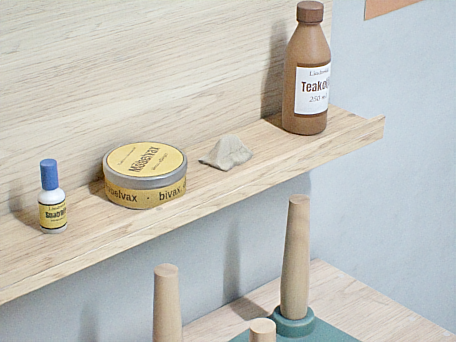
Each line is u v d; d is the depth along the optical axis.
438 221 1.702
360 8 1.350
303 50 1.171
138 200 1.049
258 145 1.196
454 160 1.665
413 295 1.737
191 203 1.058
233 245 1.350
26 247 0.988
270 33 1.219
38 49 0.997
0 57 0.970
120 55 1.071
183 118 1.171
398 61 1.454
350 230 1.530
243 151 1.164
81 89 1.052
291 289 1.249
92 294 1.202
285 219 1.408
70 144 1.069
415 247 1.682
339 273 1.451
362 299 1.394
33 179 1.053
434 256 1.737
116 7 1.044
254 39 1.203
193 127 1.187
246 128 1.237
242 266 1.380
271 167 1.127
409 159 1.570
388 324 1.343
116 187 1.053
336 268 1.463
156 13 1.084
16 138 1.018
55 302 1.165
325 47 1.180
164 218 1.038
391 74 1.454
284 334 1.272
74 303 1.187
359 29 1.365
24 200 1.055
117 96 1.090
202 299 1.347
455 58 1.553
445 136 1.617
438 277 1.775
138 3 1.062
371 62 1.410
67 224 1.028
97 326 1.228
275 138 1.213
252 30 1.195
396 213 1.602
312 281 1.432
